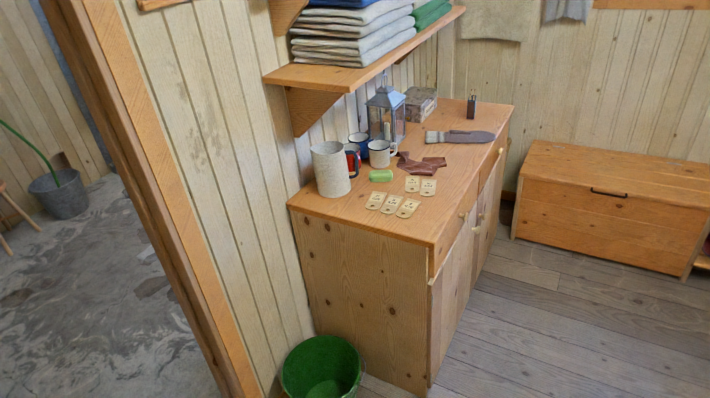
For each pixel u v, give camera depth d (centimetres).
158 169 95.7
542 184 210.7
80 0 75.2
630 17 190.0
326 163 133.8
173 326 206.4
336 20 113.2
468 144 163.7
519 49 220.0
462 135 167.1
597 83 210.2
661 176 198.8
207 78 103.4
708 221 182.5
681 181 194.2
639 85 202.1
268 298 144.9
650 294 198.3
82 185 297.5
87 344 201.7
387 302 144.4
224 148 113.0
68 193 285.0
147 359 191.7
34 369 192.4
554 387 165.0
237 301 130.7
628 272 210.6
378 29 123.8
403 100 162.2
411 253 126.3
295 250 153.6
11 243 275.4
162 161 96.2
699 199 182.3
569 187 204.8
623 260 211.1
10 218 290.5
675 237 193.0
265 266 140.6
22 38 275.7
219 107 109.5
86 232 278.6
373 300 147.7
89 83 83.5
